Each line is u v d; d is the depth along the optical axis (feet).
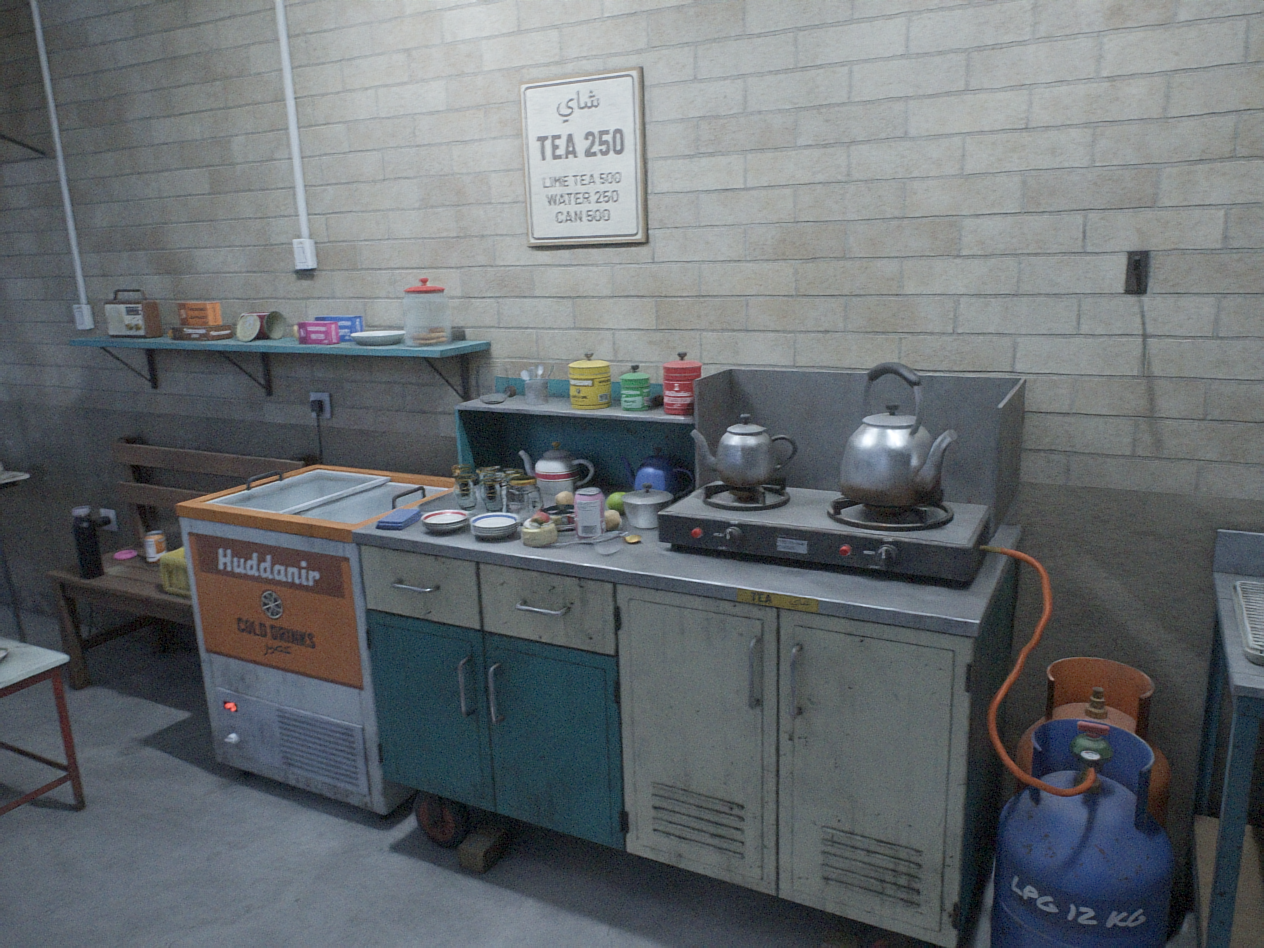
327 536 7.768
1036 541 7.057
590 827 6.929
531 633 6.787
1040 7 6.287
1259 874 6.160
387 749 7.772
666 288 7.992
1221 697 6.577
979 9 6.454
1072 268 6.542
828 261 7.310
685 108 7.567
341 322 9.308
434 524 7.124
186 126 10.173
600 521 6.798
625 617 6.376
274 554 8.128
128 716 10.539
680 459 8.100
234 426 10.882
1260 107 5.864
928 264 6.975
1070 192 6.446
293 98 9.393
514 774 7.164
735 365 7.858
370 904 7.365
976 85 6.566
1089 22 6.178
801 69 7.085
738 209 7.550
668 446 8.125
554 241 8.345
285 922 7.197
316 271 9.773
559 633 6.669
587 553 6.629
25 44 11.089
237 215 10.116
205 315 9.939
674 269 7.920
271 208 9.868
